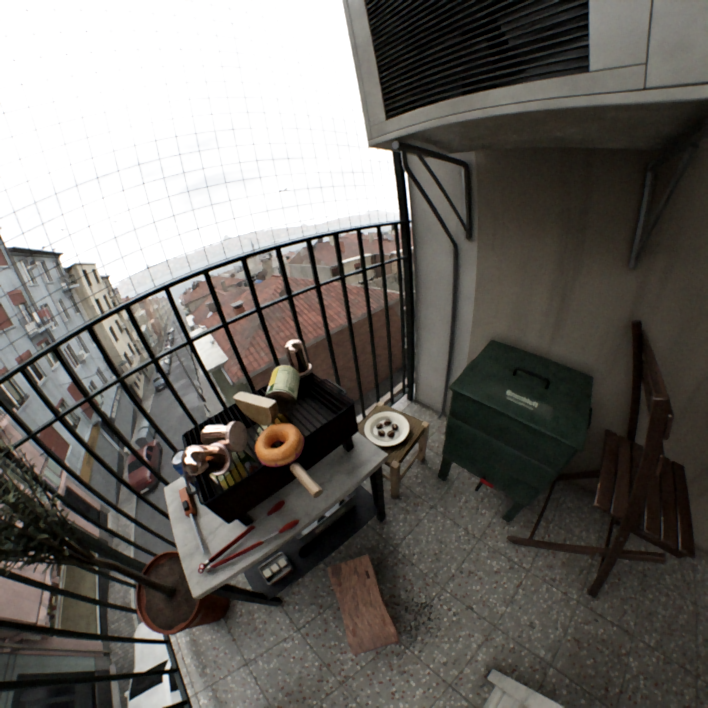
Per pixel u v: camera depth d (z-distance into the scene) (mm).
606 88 116
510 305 777
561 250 542
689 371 315
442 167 692
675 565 303
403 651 460
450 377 1186
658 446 222
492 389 666
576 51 158
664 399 204
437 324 1101
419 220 895
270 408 480
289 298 719
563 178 425
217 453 404
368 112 423
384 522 899
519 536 699
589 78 123
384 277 966
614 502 366
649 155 219
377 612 492
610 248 416
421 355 1281
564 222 493
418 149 464
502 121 276
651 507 301
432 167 719
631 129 155
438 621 525
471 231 756
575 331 612
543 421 524
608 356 539
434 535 808
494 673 310
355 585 573
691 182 174
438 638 474
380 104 390
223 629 536
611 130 183
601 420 617
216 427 470
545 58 205
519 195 557
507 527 747
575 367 655
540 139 321
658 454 223
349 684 384
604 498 388
